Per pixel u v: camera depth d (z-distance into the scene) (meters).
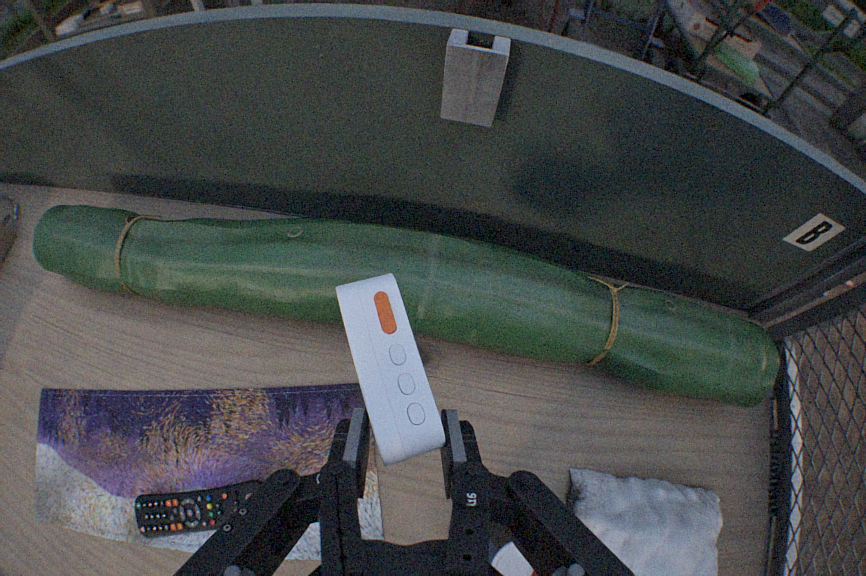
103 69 0.258
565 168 0.335
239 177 0.434
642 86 0.231
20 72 0.237
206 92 0.298
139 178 0.458
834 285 0.349
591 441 0.416
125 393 0.385
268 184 0.442
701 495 0.360
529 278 0.367
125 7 1.169
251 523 0.091
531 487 0.116
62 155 0.407
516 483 0.118
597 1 1.854
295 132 0.347
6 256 0.436
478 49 0.214
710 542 0.309
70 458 0.338
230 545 0.082
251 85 0.290
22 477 0.310
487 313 0.363
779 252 0.352
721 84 1.770
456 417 0.156
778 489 0.385
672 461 0.409
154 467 0.356
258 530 0.090
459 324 0.371
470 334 0.380
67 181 0.485
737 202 0.307
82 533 0.303
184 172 0.434
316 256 0.358
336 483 0.113
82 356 0.395
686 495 0.351
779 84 1.997
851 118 1.771
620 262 0.467
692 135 0.256
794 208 0.283
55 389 0.369
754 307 0.488
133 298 0.437
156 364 0.407
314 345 0.437
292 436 0.392
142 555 0.311
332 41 0.244
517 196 0.390
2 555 0.250
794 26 1.451
